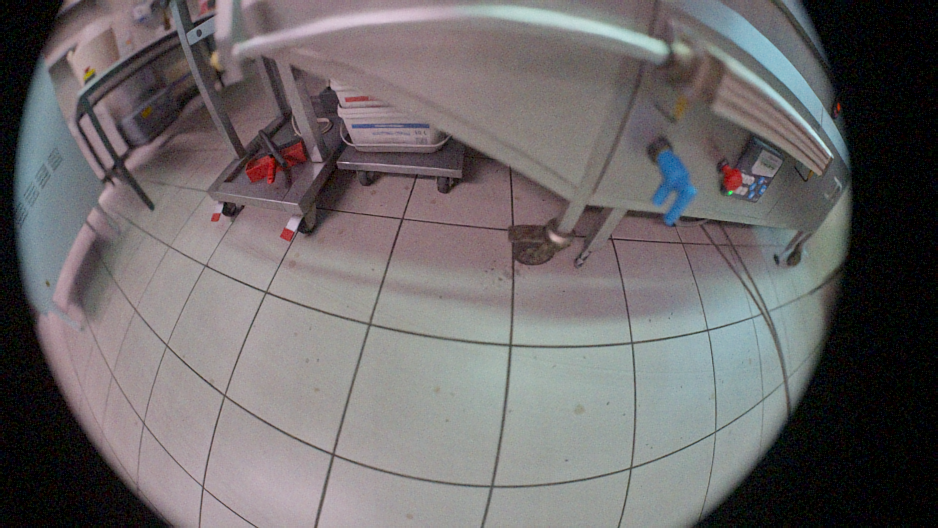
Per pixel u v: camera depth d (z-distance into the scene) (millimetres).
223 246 652
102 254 583
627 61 225
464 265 600
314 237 673
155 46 597
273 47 229
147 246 641
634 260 559
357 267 606
